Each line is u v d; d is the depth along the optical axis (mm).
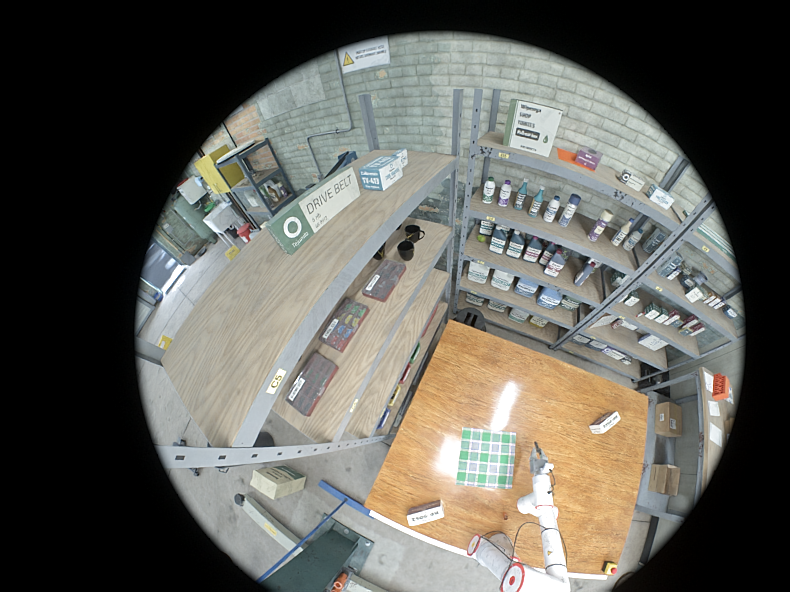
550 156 755
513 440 1051
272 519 1218
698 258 867
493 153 775
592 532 771
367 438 888
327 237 436
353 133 1192
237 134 1243
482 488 942
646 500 1128
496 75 646
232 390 270
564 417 1096
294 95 900
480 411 1129
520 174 1133
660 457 1286
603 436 1027
